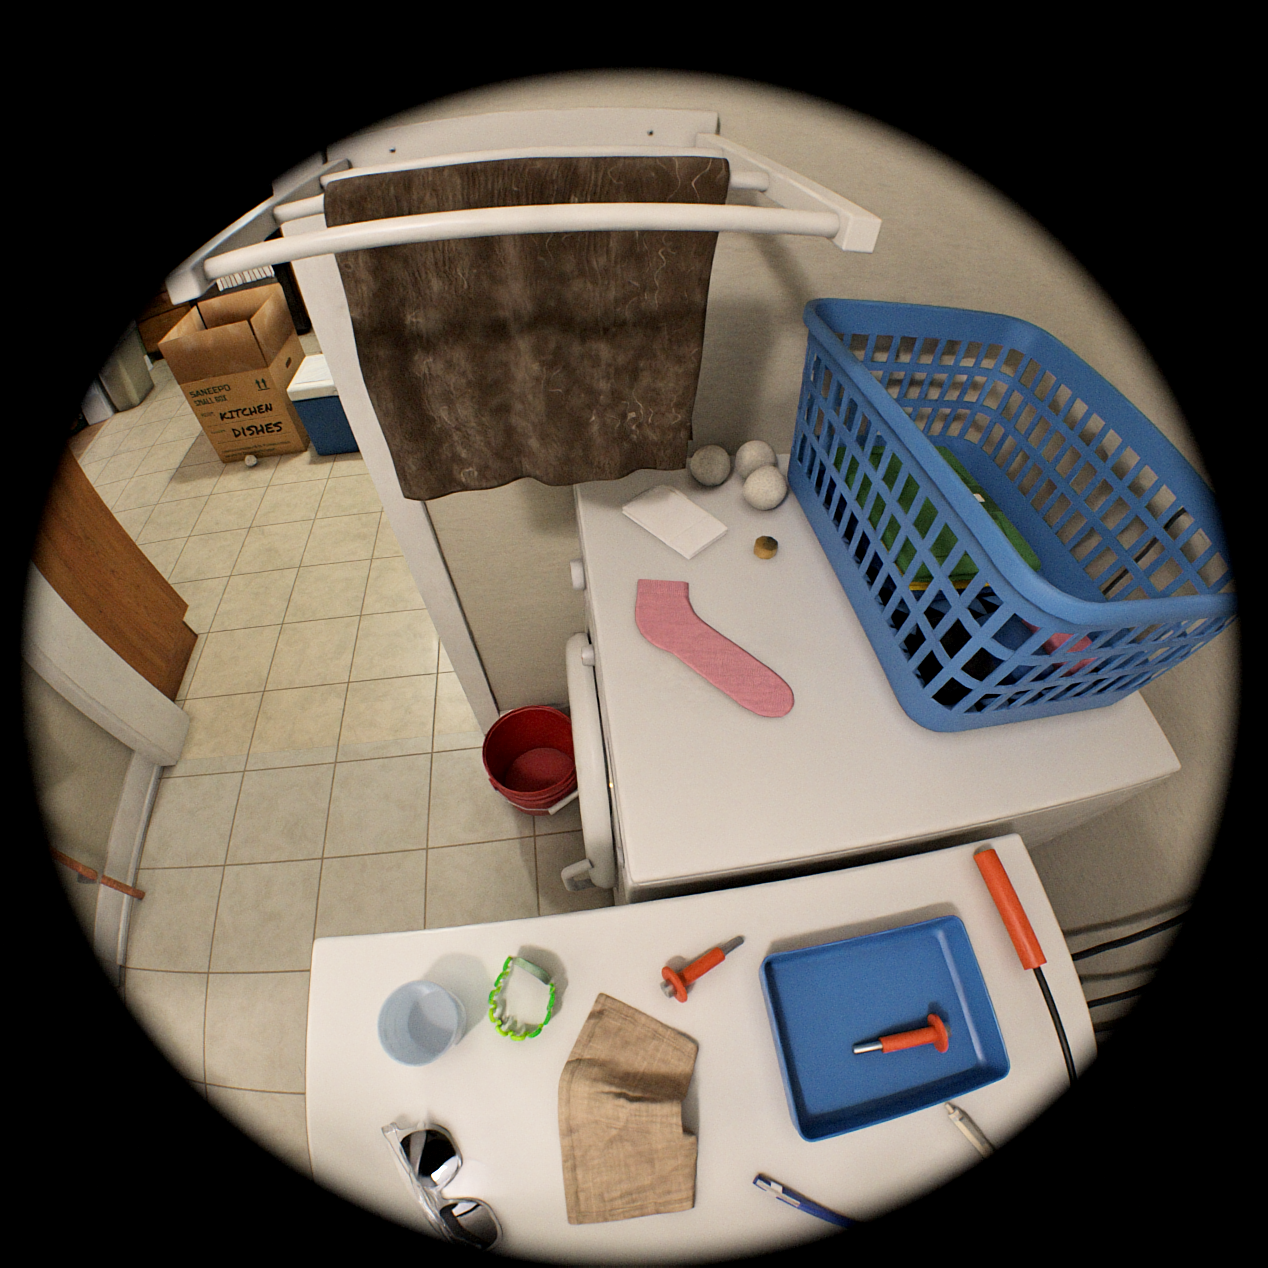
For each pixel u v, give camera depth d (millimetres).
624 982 457
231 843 1438
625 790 561
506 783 1578
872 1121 369
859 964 465
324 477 2410
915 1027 433
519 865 1448
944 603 724
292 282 3073
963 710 548
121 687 1356
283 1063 1131
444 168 348
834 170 587
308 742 1634
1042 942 475
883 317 706
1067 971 457
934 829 545
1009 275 713
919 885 510
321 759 1604
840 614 710
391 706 1719
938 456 466
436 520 985
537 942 474
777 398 873
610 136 526
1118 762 590
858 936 452
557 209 286
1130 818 851
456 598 1151
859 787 569
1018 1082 401
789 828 542
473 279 417
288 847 1443
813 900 501
